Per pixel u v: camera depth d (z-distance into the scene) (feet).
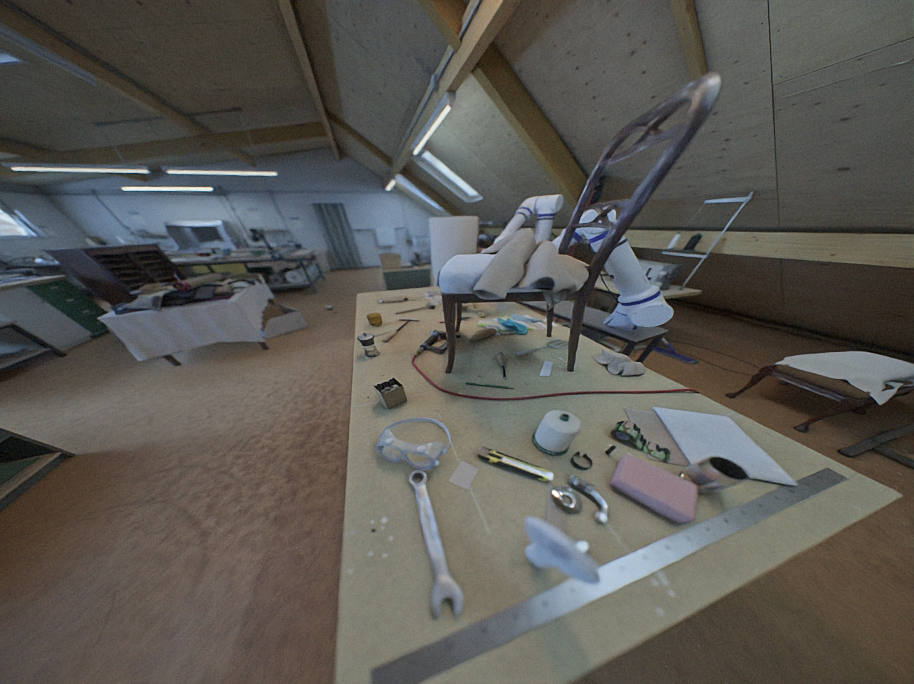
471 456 1.883
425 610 1.138
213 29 6.618
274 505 3.666
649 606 1.132
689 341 8.166
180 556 3.120
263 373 7.012
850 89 2.859
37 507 3.725
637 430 1.919
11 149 9.892
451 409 2.364
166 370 7.296
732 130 3.869
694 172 4.908
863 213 4.045
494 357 3.254
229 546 3.206
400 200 20.903
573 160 6.242
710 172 4.733
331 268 23.172
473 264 2.219
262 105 10.679
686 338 8.374
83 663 2.363
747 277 7.320
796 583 2.751
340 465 4.252
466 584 1.217
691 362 6.931
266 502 3.709
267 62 8.185
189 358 7.945
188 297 7.044
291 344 8.710
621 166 5.727
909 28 2.320
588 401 2.420
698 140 4.280
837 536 3.142
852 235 4.341
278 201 18.727
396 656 1.019
